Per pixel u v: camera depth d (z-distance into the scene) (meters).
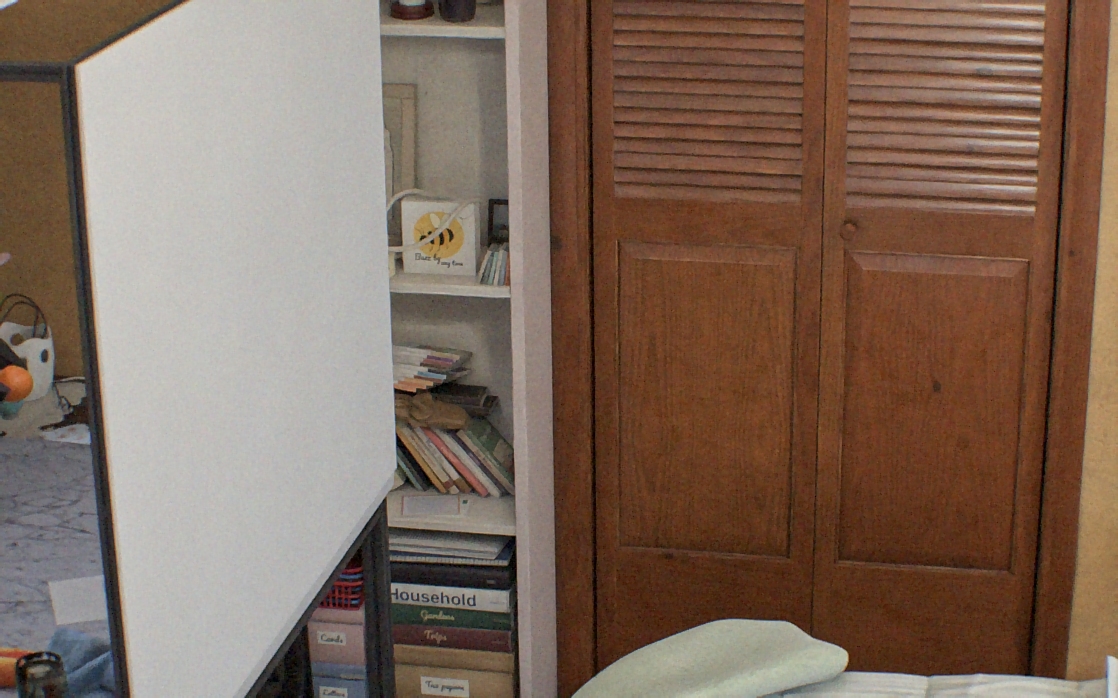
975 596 4.789
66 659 3.196
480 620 4.712
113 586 2.749
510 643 4.716
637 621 4.953
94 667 3.139
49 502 3.758
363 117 3.571
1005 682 3.740
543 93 4.504
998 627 4.804
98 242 2.605
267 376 3.209
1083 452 4.594
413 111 4.588
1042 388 4.606
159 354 2.810
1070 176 4.410
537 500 4.670
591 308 4.729
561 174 4.593
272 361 3.226
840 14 4.423
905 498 4.744
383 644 3.951
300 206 3.303
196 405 2.945
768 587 4.869
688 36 4.506
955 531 4.749
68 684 3.125
